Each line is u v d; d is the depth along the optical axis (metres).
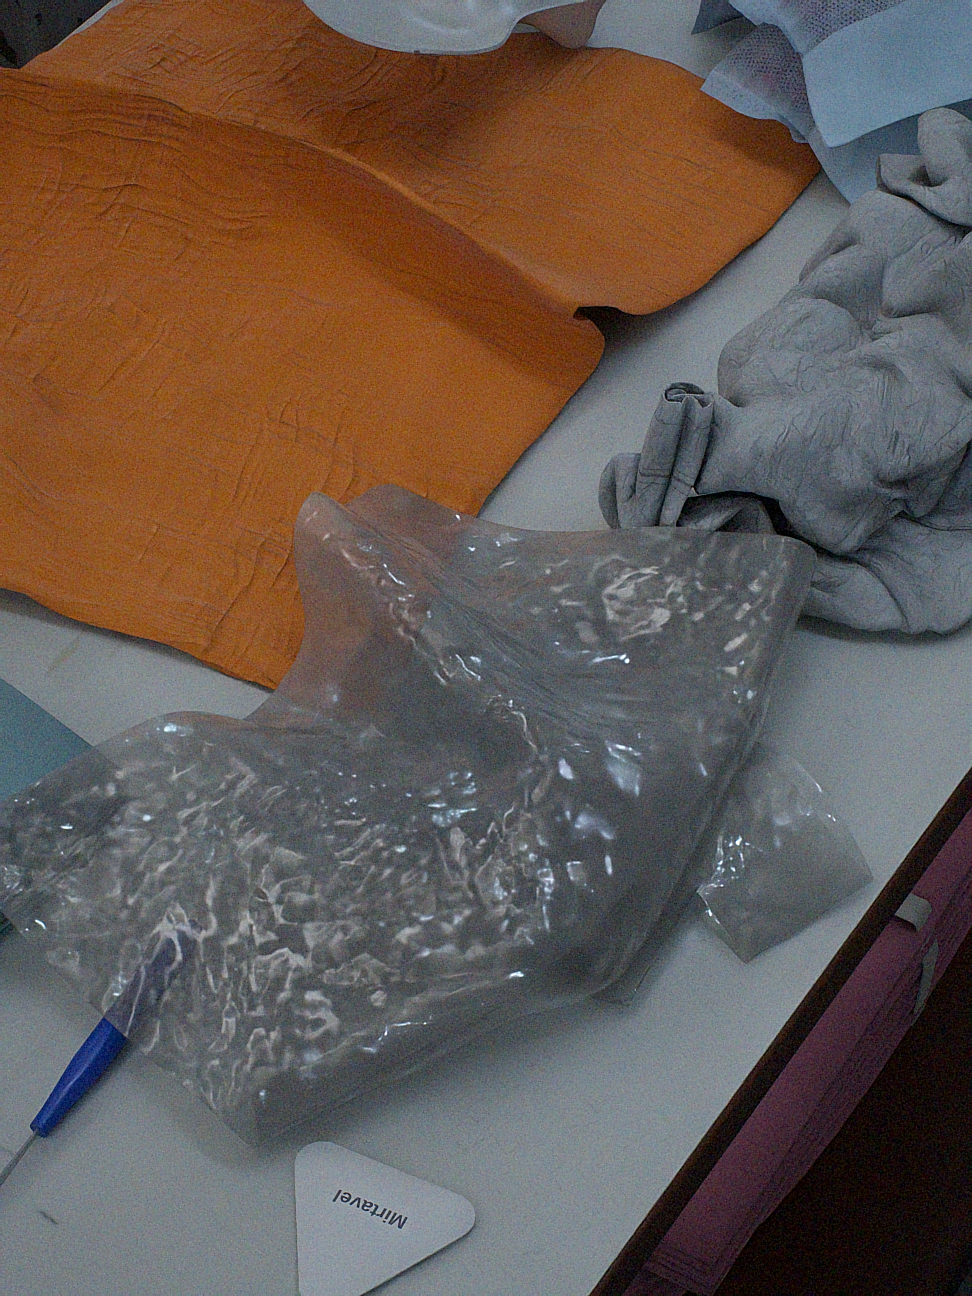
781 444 1.077
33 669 1.095
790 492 1.086
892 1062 1.658
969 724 1.078
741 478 1.084
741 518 1.108
